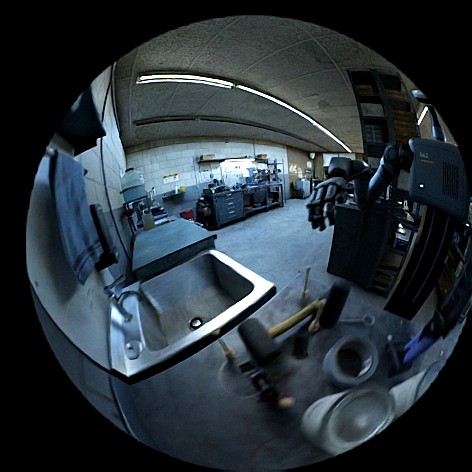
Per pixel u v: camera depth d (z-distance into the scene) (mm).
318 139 4086
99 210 302
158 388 153
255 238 2900
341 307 239
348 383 123
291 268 1908
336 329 270
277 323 322
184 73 619
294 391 163
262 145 4566
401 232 1003
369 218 1094
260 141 4447
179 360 261
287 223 3510
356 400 64
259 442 69
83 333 108
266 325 321
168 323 541
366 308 294
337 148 5186
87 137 158
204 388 177
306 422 84
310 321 310
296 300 382
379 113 545
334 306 243
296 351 241
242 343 281
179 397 147
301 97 1426
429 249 291
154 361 220
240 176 4362
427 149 129
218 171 3820
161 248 707
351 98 1071
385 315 248
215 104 1571
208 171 3609
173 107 1299
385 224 948
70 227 125
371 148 942
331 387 150
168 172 2884
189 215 3211
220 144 3544
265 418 119
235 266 589
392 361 123
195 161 3259
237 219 4241
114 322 263
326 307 263
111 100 370
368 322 254
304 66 653
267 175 5177
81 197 187
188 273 674
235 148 3915
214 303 662
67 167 89
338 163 310
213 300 681
